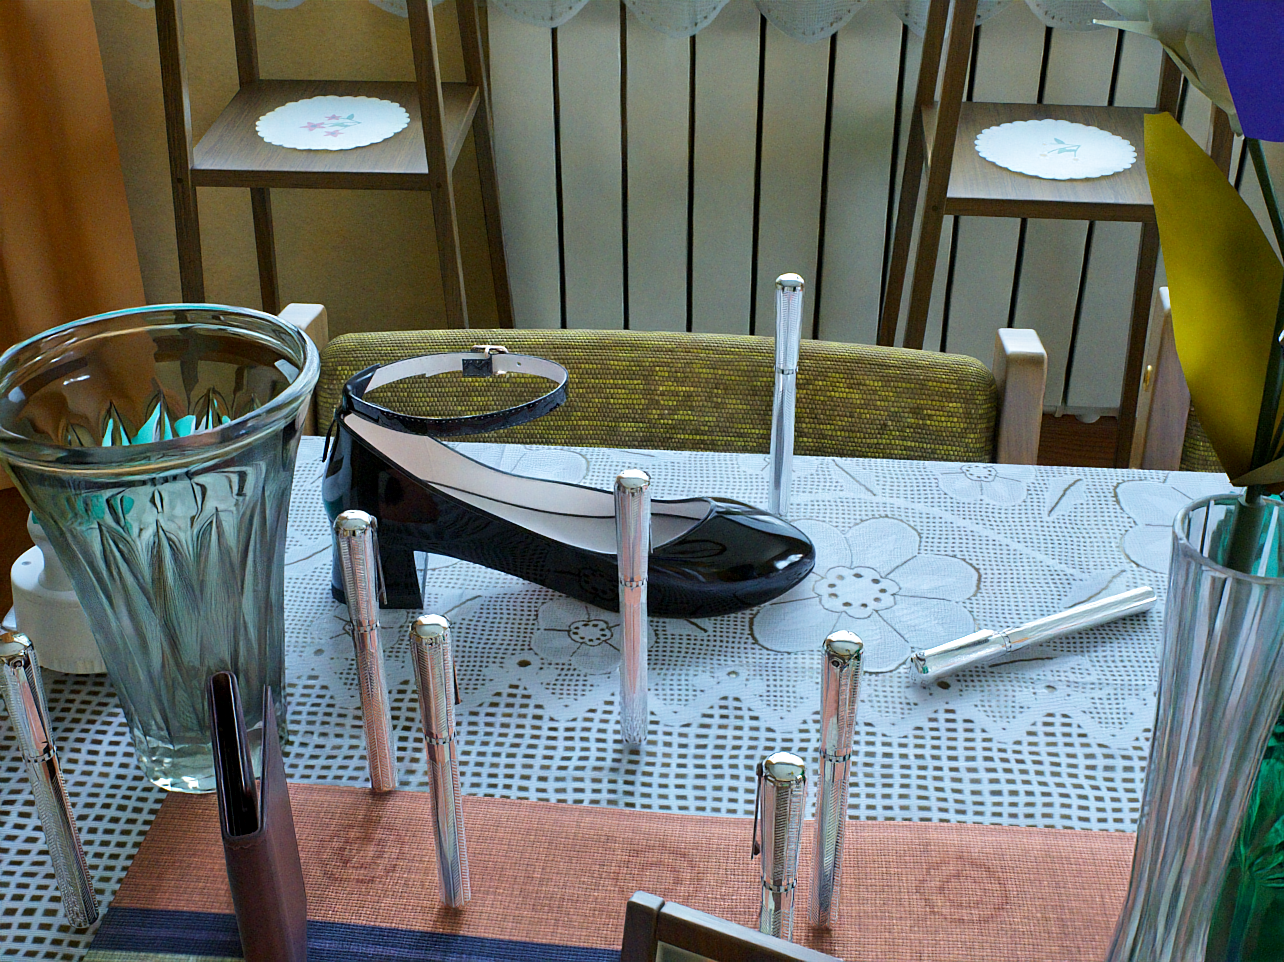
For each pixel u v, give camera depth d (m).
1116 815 0.669
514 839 0.657
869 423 0.976
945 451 0.970
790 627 0.775
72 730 0.717
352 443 0.740
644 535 0.644
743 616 0.782
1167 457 1.020
